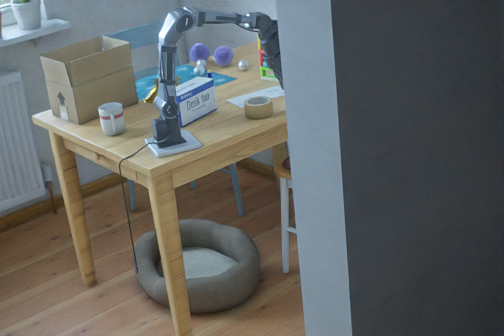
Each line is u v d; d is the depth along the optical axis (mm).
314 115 1378
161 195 2860
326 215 1438
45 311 3453
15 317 3433
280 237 3820
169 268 2976
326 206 1430
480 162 1617
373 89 1374
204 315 3320
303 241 1511
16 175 4032
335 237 1439
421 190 1520
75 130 3144
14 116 3950
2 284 3678
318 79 1342
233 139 2955
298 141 1430
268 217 4003
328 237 1453
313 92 1361
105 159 3106
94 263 3769
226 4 4218
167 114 2833
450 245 1619
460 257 1651
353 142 1374
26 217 4214
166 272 3004
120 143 2987
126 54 3254
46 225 4148
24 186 4075
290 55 1374
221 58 3635
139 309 3402
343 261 1443
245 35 4185
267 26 2879
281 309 3306
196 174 2958
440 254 1605
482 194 1647
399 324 1576
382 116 1404
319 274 1507
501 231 1724
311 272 1523
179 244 2964
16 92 3927
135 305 3431
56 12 4068
